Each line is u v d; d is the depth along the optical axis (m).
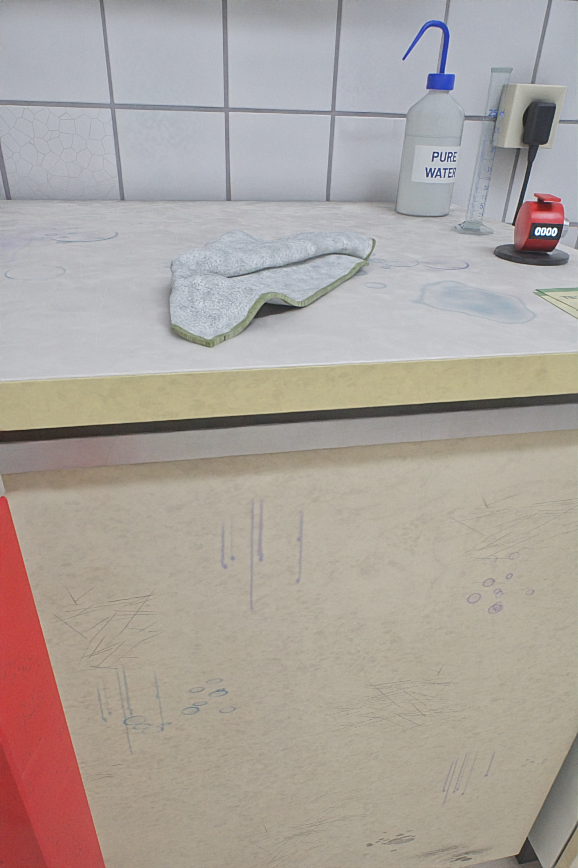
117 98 0.752
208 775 0.579
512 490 0.462
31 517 0.385
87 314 0.395
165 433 0.369
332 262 0.504
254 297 0.378
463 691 0.594
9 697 0.191
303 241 0.489
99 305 0.413
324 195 0.865
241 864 0.687
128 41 0.724
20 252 0.537
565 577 0.532
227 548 0.433
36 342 0.349
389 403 0.357
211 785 0.589
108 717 0.504
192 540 0.422
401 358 0.347
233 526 0.423
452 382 0.359
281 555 0.447
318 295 0.439
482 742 0.655
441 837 0.759
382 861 0.761
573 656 0.602
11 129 0.746
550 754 0.703
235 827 0.641
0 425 0.314
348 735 0.593
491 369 0.360
